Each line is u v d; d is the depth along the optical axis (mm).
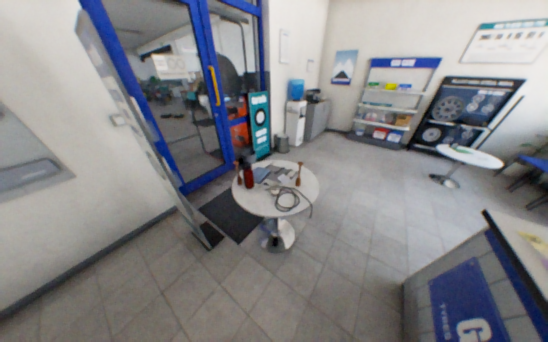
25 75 709
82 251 1151
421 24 2357
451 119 2556
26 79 716
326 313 983
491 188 2094
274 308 1009
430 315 719
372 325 923
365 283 1129
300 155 2981
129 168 1248
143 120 666
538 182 2133
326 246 1398
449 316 621
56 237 1002
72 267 1126
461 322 562
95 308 974
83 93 897
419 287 884
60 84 811
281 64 2418
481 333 483
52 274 1039
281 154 3017
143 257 1289
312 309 1003
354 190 2081
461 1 2016
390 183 2212
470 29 2092
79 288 1069
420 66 2574
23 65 695
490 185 2156
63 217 1002
